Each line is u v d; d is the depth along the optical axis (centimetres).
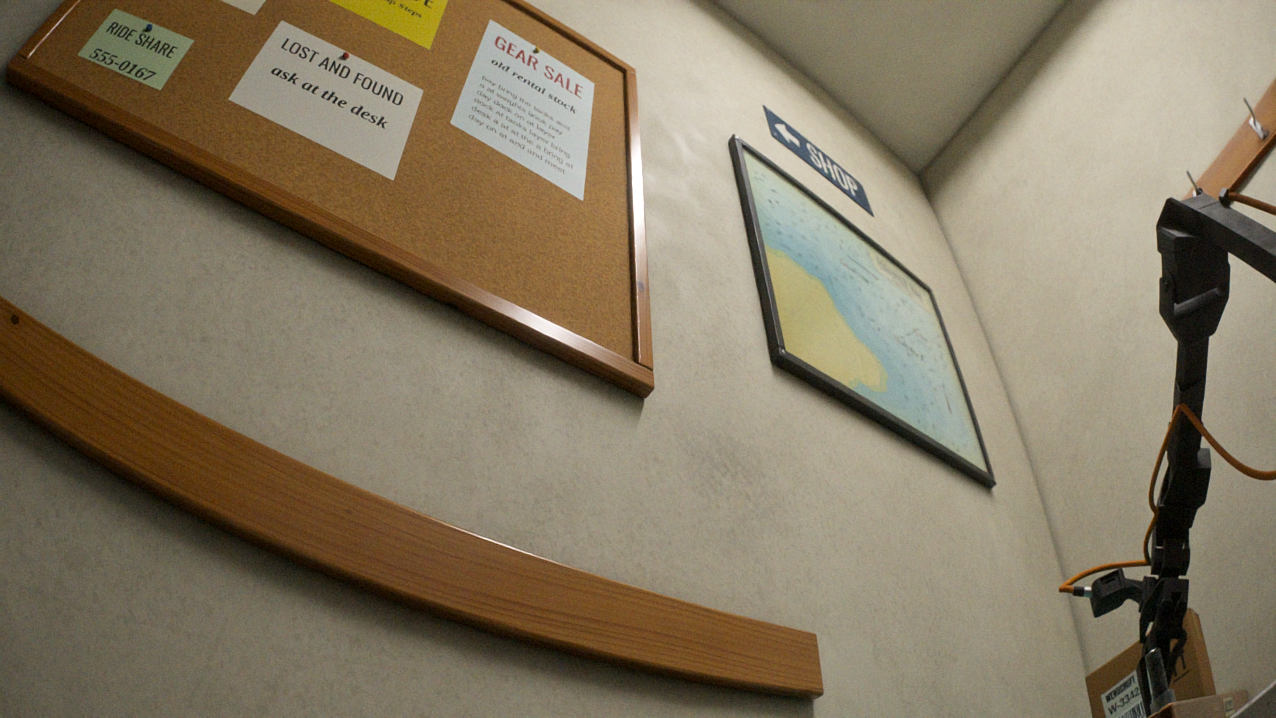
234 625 38.9
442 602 48.4
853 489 91.8
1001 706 87.6
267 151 59.6
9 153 39.4
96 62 49.2
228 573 40.5
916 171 209.9
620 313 79.3
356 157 66.6
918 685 78.5
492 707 47.9
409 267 62.9
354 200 63.8
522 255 74.5
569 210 83.7
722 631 62.8
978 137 190.4
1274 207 36.8
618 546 63.5
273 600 41.8
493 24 96.9
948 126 198.1
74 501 34.2
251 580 41.4
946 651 86.0
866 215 154.3
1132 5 139.8
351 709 41.3
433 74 82.0
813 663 67.4
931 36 177.8
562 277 76.5
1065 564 128.6
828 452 92.7
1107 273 137.9
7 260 36.4
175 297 47.5
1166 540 59.3
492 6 100.1
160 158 51.3
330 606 44.4
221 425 43.9
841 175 157.1
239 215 55.5
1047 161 163.2
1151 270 125.5
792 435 89.5
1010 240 170.3
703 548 69.7
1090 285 142.2
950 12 172.1
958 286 176.1
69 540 32.7
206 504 40.2
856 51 182.6
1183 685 63.8
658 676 58.2
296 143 62.5
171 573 37.4
